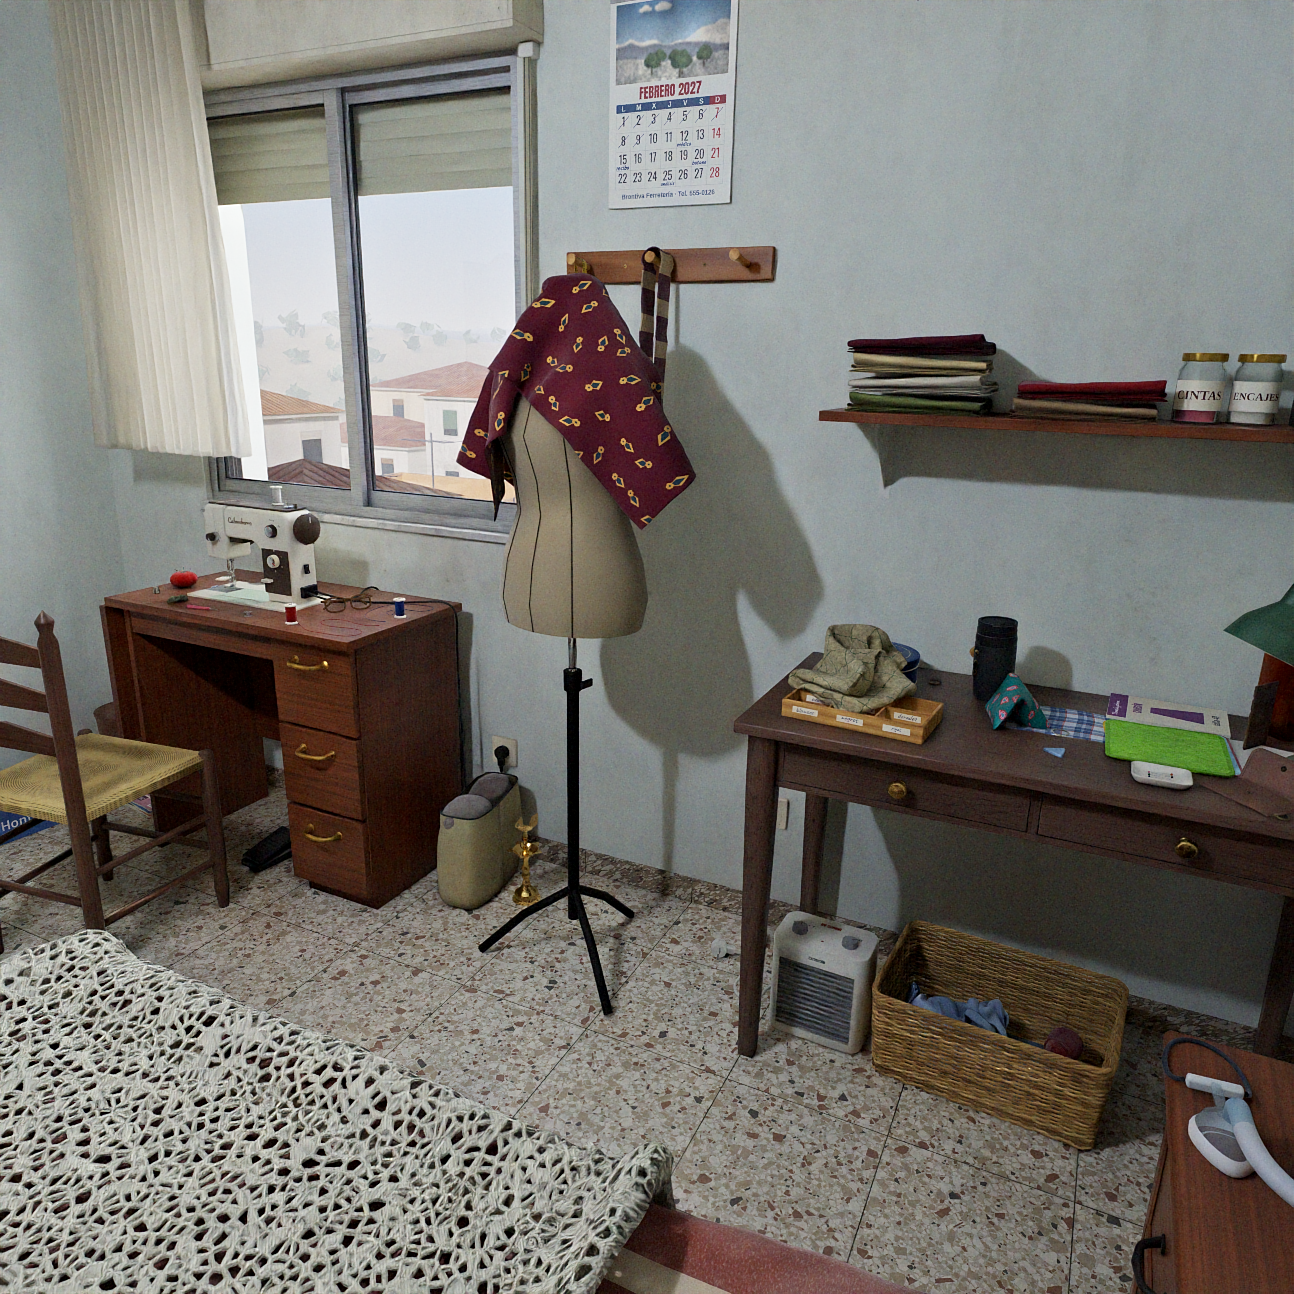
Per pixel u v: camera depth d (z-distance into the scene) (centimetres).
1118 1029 182.0
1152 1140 181.0
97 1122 113.4
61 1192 103.9
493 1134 110.9
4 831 278.5
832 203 198.3
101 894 254.7
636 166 213.7
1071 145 177.5
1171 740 171.8
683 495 229.6
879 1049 194.3
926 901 228.2
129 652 266.3
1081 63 173.7
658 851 259.0
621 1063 197.8
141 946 232.9
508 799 258.2
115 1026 128.8
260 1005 212.8
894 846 228.3
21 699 202.7
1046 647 201.7
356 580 282.5
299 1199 103.7
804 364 209.1
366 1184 105.7
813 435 212.2
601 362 179.6
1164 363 179.6
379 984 220.9
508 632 262.8
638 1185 105.1
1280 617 148.0
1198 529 184.0
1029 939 219.3
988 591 204.0
